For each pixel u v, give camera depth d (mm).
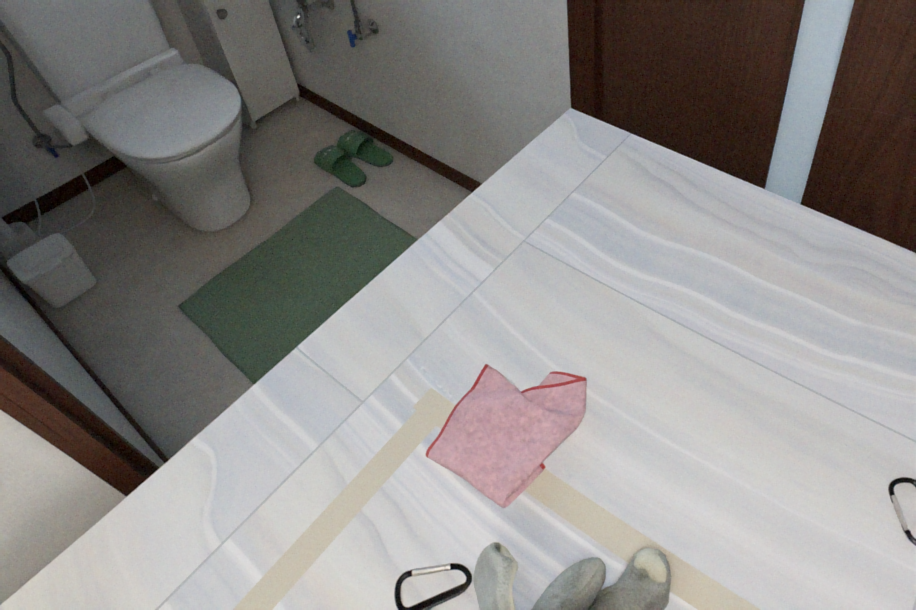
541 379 790
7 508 596
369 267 1819
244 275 1771
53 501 633
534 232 979
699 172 1092
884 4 943
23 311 1323
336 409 743
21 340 964
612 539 645
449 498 671
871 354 825
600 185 1061
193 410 1453
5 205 1828
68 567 595
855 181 1151
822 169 1178
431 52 1787
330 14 1991
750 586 611
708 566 625
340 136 2271
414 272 912
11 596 577
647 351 826
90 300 1679
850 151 1122
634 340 839
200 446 695
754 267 938
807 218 1015
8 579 624
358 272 1803
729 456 719
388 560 617
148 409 1447
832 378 798
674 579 615
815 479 697
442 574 610
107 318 1637
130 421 1365
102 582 587
